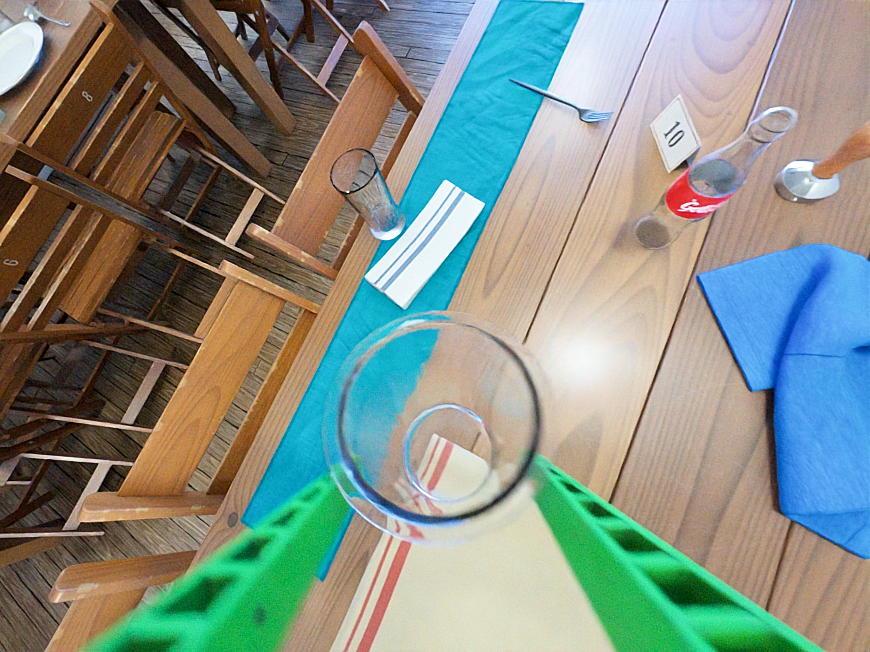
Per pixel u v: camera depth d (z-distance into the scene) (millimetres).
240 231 1447
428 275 423
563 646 309
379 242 467
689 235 373
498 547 340
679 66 423
